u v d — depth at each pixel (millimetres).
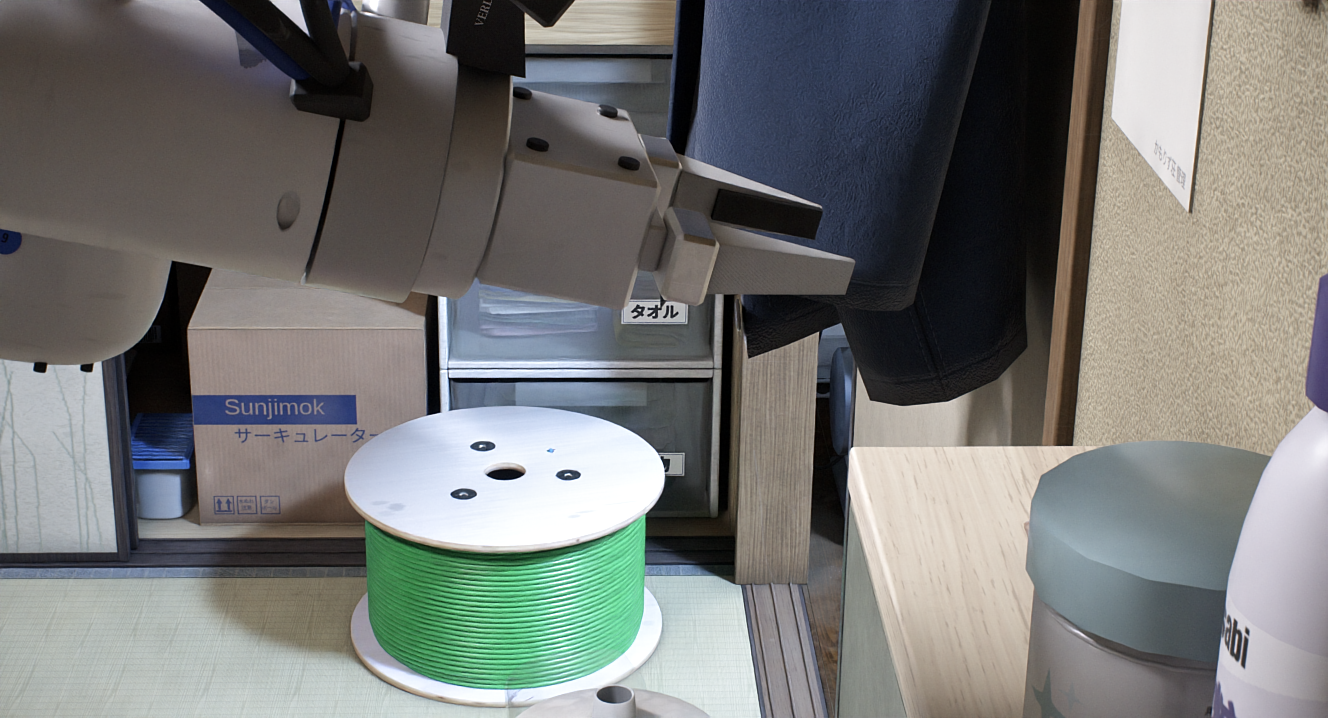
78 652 2818
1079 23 988
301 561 3053
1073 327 1019
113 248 588
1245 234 776
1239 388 783
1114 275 962
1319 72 700
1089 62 973
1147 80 901
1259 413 761
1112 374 965
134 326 659
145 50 559
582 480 2790
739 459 2942
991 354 1171
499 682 2725
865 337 1191
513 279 596
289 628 2883
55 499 3004
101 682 2752
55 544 3029
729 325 3181
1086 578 561
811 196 1103
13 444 2971
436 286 602
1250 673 486
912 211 1098
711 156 1124
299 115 567
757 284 608
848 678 2022
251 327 3032
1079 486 593
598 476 2801
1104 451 614
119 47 557
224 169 565
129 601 2943
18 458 2979
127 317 654
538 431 2922
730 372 3162
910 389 1186
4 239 630
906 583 732
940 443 1527
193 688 2742
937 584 732
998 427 1322
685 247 589
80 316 642
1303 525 470
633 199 592
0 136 552
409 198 575
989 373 1174
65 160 557
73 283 637
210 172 564
